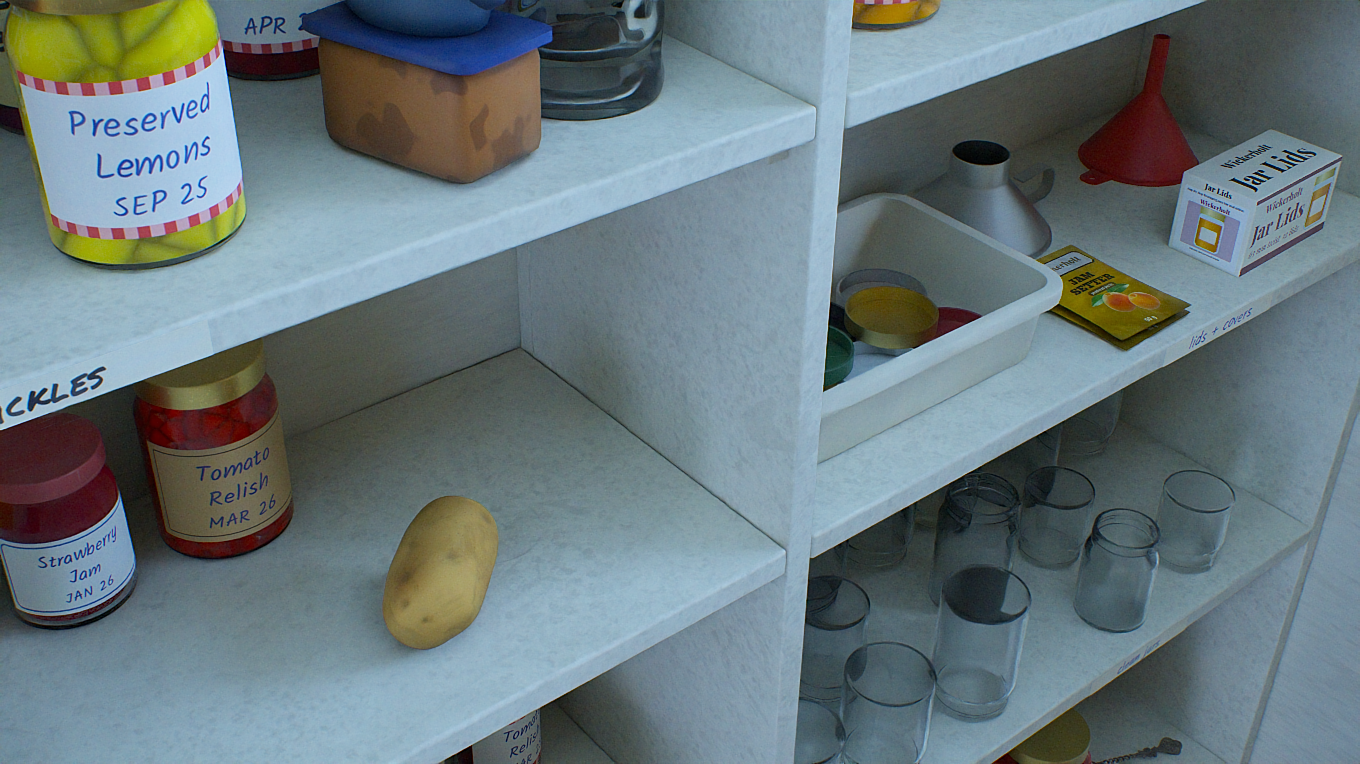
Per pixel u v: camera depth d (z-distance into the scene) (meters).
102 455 0.886
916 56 0.872
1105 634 1.429
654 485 1.033
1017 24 0.914
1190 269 1.283
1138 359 1.170
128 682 0.877
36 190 0.723
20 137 0.769
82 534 0.880
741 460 0.989
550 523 0.999
